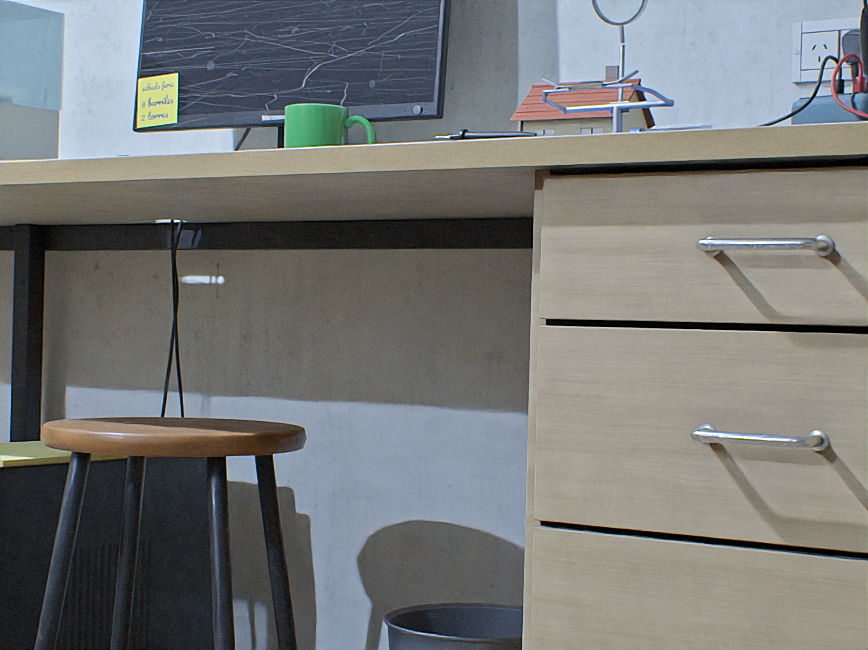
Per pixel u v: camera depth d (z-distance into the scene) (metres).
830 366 1.278
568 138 1.380
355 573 2.255
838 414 1.274
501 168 1.437
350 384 2.264
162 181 1.668
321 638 2.286
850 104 1.295
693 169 1.402
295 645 1.895
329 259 2.286
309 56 2.117
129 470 1.907
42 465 1.942
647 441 1.363
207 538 2.188
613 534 1.383
